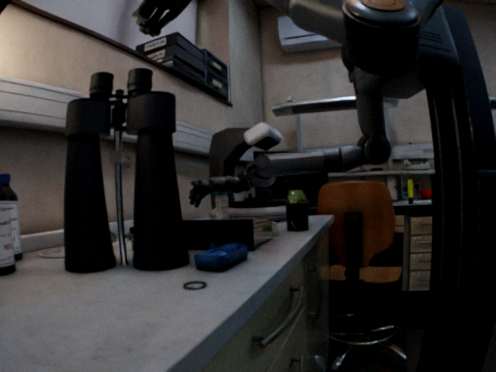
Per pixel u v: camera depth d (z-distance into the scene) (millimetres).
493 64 1895
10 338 177
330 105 2073
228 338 278
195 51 1410
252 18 2417
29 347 172
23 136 614
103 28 1121
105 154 939
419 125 2200
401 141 2257
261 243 693
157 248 465
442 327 648
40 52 619
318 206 1430
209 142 1534
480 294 533
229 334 281
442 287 671
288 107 2079
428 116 2169
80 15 959
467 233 574
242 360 362
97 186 466
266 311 461
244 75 2199
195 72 1450
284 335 561
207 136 1514
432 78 562
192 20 1898
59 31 669
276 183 2064
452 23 529
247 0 2305
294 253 564
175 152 1347
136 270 466
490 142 539
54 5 802
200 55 1462
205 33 1995
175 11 495
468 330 536
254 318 410
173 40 1243
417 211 1709
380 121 845
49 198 716
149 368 181
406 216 1730
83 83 819
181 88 1390
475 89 535
